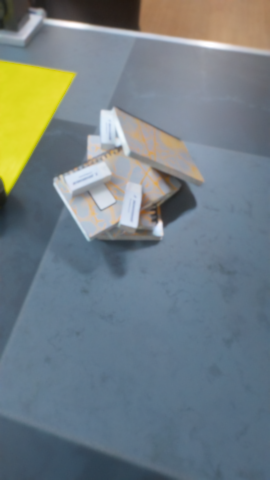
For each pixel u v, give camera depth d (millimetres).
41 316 349
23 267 384
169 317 349
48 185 464
